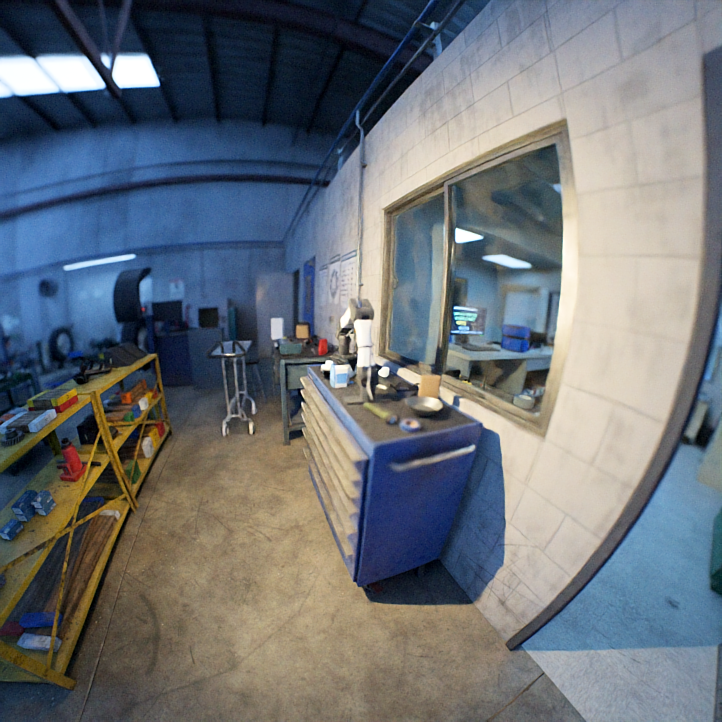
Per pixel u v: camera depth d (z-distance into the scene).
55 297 5.172
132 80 2.835
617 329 0.473
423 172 1.156
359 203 1.882
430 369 1.446
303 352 2.539
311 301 4.023
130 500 1.351
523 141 0.598
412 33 0.721
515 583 0.748
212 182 6.075
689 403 0.291
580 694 0.372
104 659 0.462
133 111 3.926
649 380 0.395
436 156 1.028
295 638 0.812
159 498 1.577
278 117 5.655
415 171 1.218
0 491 1.009
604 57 0.226
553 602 0.555
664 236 0.298
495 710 0.424
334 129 6.332
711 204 0.183
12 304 4.455
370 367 1.062
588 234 0.496
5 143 2.657
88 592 0.653
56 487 0.834
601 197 0.420
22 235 4.001
